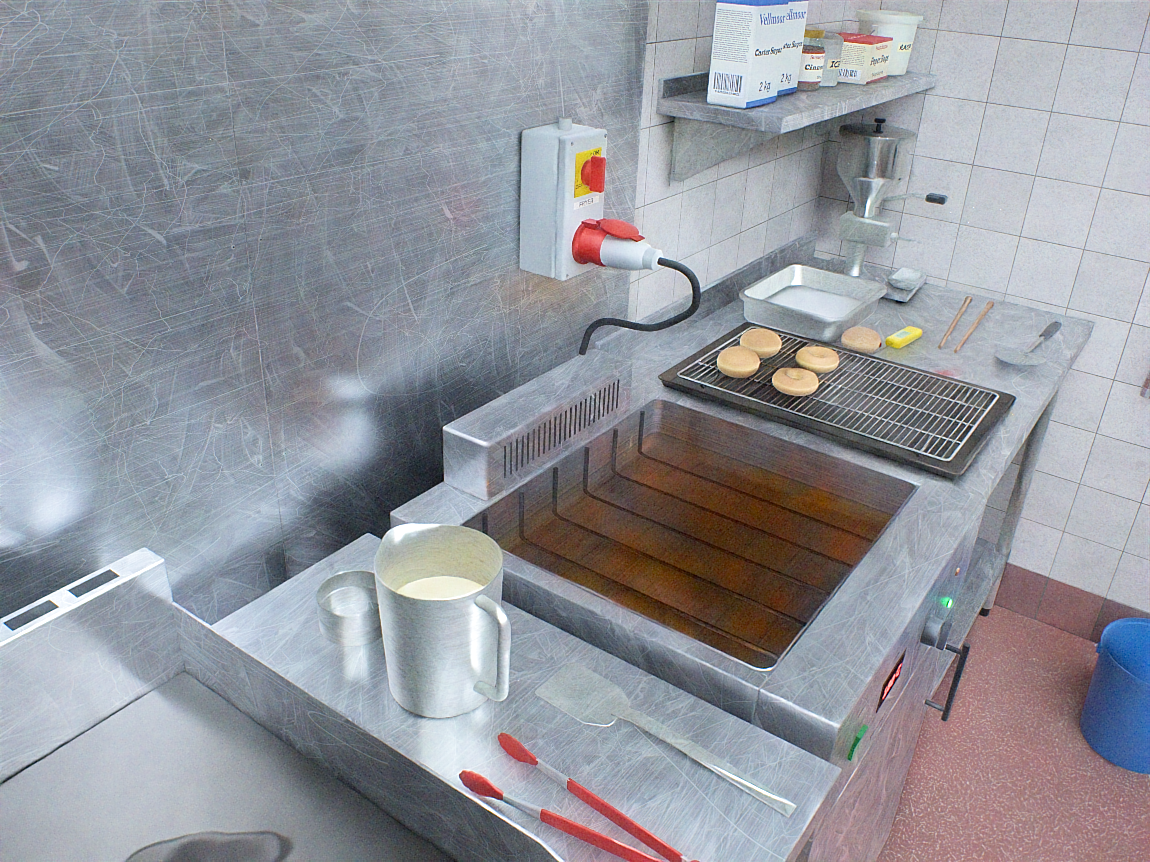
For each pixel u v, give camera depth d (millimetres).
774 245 2499
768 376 1966
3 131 892
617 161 1769
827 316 2225
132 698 1096
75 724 1041
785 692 1114
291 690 1004
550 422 1525
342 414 1385
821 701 1103
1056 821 2109
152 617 1085
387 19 1229
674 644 1182
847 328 2176
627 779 1030
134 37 967
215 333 1162
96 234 1000
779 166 2374
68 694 1022
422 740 1066
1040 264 2389
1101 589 2598
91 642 1027
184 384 1148
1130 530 2495
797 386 1824
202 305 1134
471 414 1484
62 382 1019
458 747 1060
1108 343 2363
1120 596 2574
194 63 1030
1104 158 2220
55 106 924
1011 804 2148
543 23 1481
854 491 1621
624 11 1644
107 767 1010
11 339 959
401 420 1495
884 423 1751
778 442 1674
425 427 1549
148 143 1016
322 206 1237
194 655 1116
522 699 1129
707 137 1878
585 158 1515
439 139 1374
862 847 1592
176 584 1229
